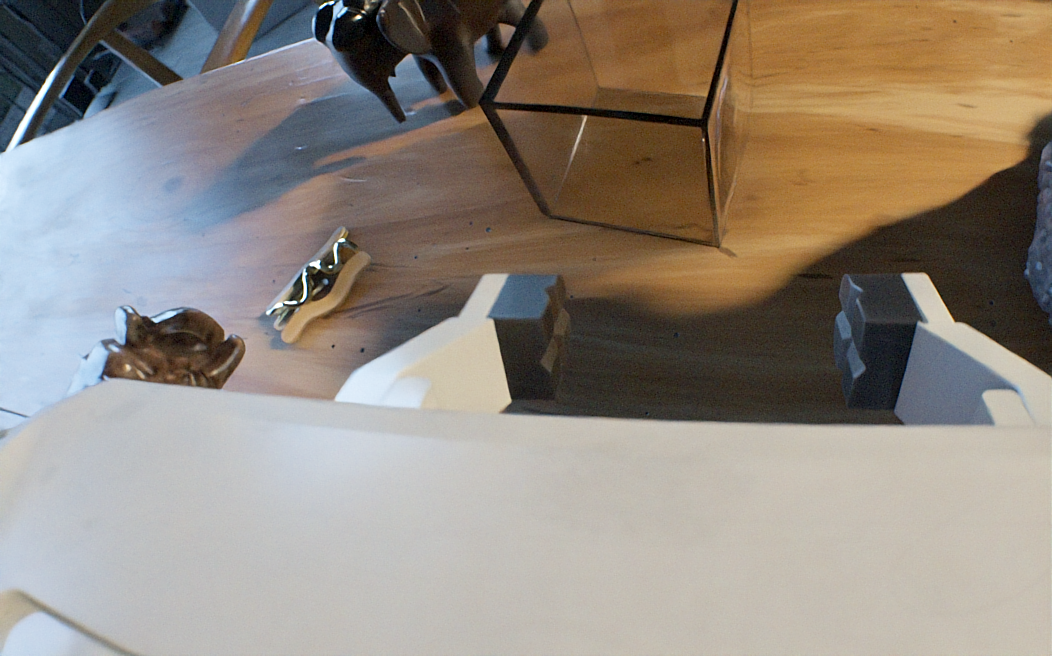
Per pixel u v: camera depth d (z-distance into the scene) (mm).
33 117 770
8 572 53
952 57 227
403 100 333
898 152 221
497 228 273
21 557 55
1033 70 210
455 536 53
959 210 203
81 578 52
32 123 767
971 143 210
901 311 82
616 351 231
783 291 217
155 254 364
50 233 444
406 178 306
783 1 271
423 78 335
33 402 360
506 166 286
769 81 255
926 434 52
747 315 218
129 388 83
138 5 842
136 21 2323
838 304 207
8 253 470
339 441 65
